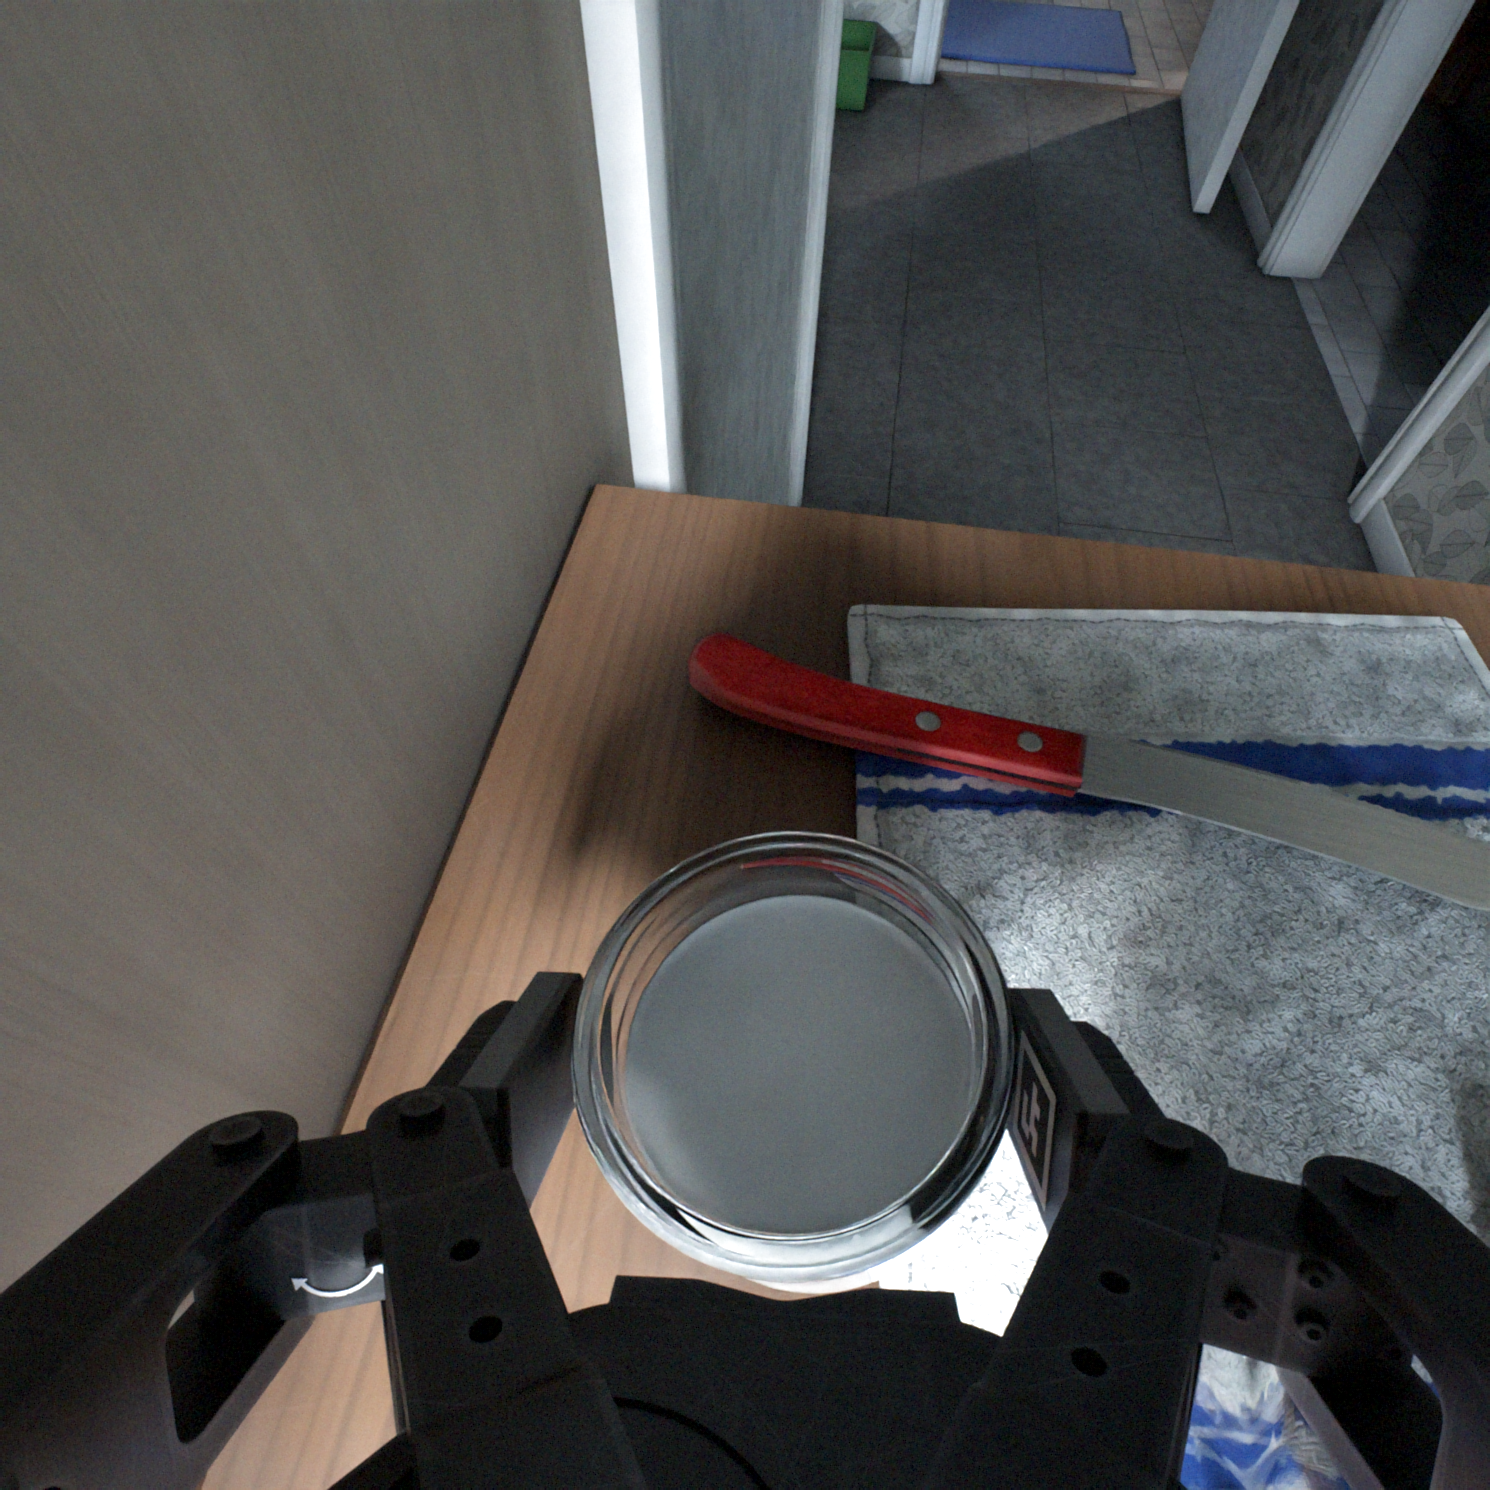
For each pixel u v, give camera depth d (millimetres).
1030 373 1775
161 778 125
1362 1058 198
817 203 1079
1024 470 1593
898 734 232
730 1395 67
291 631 151
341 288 152
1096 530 1505
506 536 243
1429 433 1377
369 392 165
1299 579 293
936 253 2049
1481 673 265
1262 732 250
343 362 156
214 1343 92
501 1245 74
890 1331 73
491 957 211
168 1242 80
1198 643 269
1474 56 2466
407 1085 194
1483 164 2407
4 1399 64
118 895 120
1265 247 2024
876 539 299
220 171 121
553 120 236
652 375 337
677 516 304
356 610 171
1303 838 222
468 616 224
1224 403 1729
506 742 247
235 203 124
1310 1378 89
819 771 244
